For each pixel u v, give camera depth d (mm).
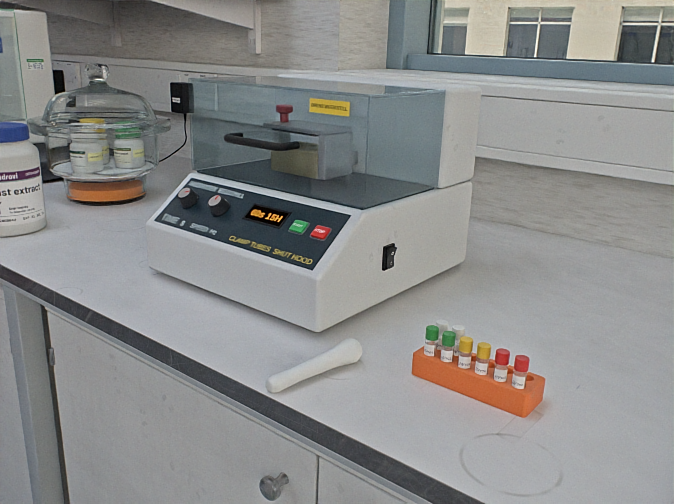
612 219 1100
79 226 1120
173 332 731
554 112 1063
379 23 1476
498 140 1136
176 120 1784
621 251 1083
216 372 650
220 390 653
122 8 1824
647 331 775
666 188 1036
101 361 909
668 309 844
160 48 1758
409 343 723
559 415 591
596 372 672
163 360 708
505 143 1129
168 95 1689
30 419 1062
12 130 1018
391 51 1514
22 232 1055
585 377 661
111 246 1020
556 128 1067
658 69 1187
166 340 711
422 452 530
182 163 1709
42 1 1672
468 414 587
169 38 1725
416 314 802
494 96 1124
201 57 1662
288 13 1447
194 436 799
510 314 811
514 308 830
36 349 1040
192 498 836
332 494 659
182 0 1335
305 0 1409
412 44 1520
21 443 1146
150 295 833
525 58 1428
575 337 752
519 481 499
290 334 735
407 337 738
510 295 874
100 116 2017
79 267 924
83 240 1045
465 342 613
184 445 819
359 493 633
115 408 914
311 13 1407
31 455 1095
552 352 713
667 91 1006
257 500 745
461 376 616
